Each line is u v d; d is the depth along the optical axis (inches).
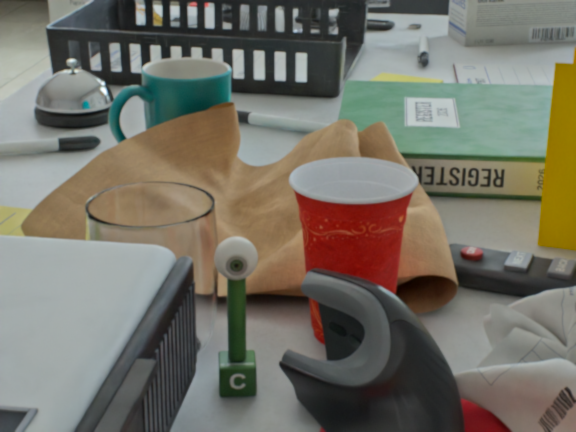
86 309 21.60
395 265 27.55
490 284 31.06
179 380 23.75
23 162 41.26
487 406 24.49
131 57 54.52
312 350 28.08
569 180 33.31
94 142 42.52
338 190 28.81
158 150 36.36
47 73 53.18
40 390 18.81
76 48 54.38
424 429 23.34
